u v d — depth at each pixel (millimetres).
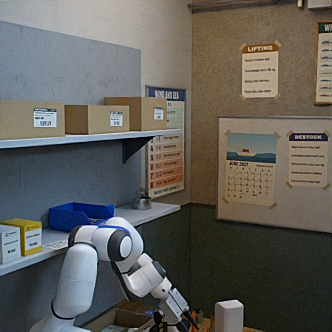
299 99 2731
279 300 2907
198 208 3099
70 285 1464
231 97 2919
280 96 2780
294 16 2697
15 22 1774
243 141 2902
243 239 2976
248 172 2907
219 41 2919
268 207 2871
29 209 1875
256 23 2802
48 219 1970
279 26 2742
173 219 2937
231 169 2956
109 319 2335
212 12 2921
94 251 1522
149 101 2167
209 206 3061
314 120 2695
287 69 2745
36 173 1896
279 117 2778
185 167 2997
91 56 2144
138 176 2540
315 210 2743
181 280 3081
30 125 1547
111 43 2266
